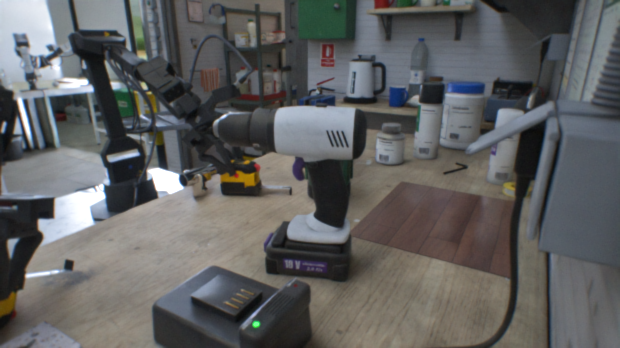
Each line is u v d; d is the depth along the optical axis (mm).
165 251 575
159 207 728
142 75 767
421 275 515
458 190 811
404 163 992
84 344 397
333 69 2246
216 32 3259
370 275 516
